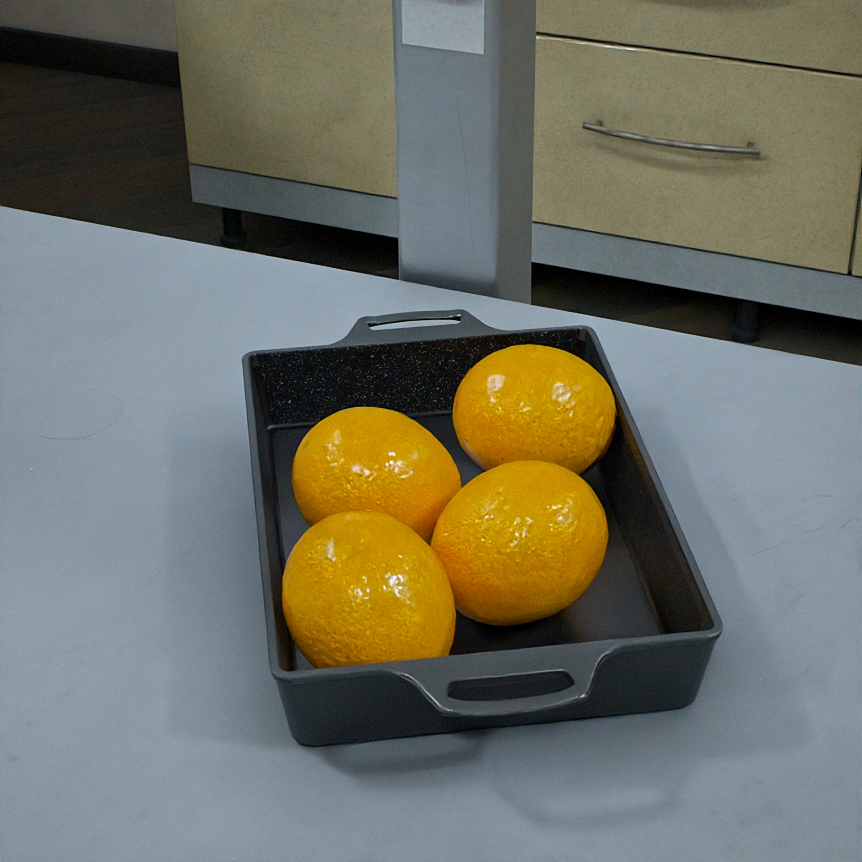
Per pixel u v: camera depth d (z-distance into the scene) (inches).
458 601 32.74
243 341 43.34
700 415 40.25
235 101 109.98
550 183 104.32
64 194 124.68
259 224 120.30
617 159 101.80
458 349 39.50
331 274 46.25
